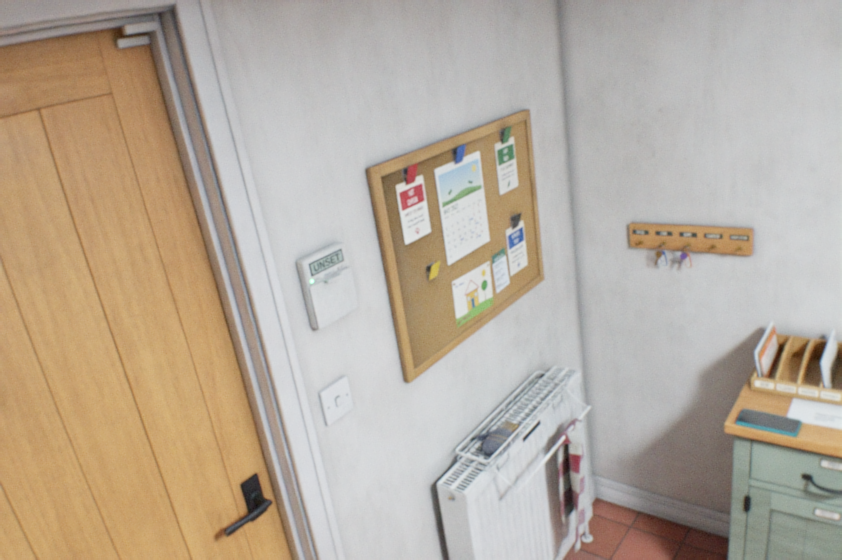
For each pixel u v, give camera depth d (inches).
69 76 40.70
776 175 74.20
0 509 39.79
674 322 88.59
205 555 52.57
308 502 56.28
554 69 83.62
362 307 60.06
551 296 89.71
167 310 47.79
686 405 92.06
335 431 58.98
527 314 84.93
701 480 94.95
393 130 60.93
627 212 86.93
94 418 44.39
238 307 50.82
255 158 49.20
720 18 71.76
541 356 89.18
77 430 43.52
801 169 72.30
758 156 74.67
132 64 43.87
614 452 102.81
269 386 52.48
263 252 49.59
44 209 40.49
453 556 72.63
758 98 72.42
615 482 104.62
